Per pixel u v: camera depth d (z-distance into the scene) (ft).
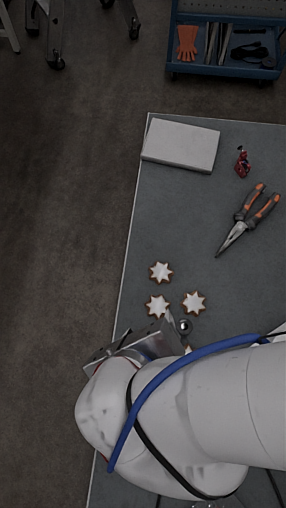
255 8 4.870
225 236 2.349
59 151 5.871
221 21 5.060
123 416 0.953
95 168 5.701
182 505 1.743
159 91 6.366
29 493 3.893
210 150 2.566
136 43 6.929
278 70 5.706
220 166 2.583
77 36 7.077
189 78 6.479
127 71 6.608
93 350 4.524
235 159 2.605
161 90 6.374
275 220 2.386
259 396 0.576
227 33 5.434
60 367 4.448
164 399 0.753
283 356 0.590
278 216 2.398
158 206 2.460
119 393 0.983
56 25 5.988
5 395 4.328
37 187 5.587
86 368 1.397
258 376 0.597
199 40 6.298
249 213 2.415
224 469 0.752
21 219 5.356
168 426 0.734
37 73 6.670
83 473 3.958
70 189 5.550
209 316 2.133
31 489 3.908
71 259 5.057
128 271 2.269
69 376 4.400
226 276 2.234
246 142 2.668
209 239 2.344
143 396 0.774
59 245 5.154
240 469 0.773
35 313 4.747
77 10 7.427
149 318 2.140
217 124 2.749
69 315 4.722
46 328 4.659
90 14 7.356
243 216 2.327
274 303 2.152
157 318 2.115
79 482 3.923
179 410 0.713
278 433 0.541
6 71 6.724
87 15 7.346
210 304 2.163
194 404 0.686
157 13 7.296
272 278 2.218
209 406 0.655
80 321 4.684
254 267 2.253
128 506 1.748
